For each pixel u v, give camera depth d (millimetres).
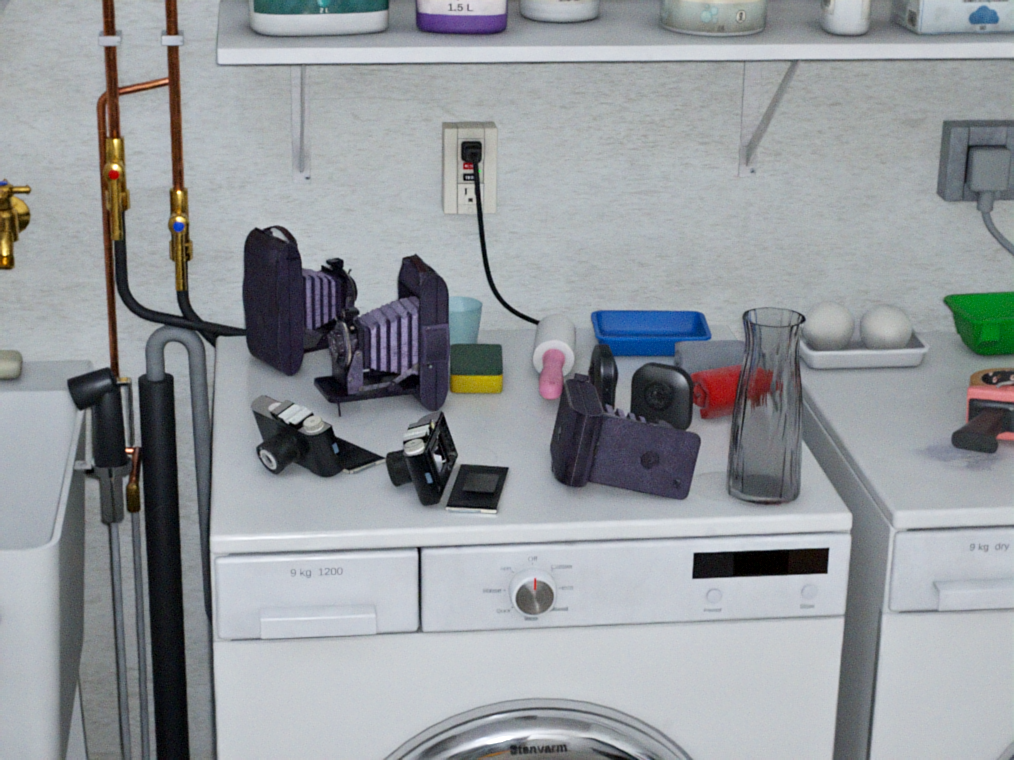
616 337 2673
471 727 2256
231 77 2704
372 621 2190
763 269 2889
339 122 2742
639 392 2433
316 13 2450
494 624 2239
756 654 2296
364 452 2379
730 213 2854
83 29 2659
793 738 2340
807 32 2540
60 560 2303
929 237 2903
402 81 2733
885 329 2666
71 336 2800
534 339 2749
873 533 2332
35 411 2701
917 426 2487
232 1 2659
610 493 2286
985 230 2909
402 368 2479
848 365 2659
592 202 2824
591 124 2785
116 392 2445
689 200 2840
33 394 2694
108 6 2615
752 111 2803
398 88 2736
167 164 2734
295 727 2258
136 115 2706
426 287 2443
